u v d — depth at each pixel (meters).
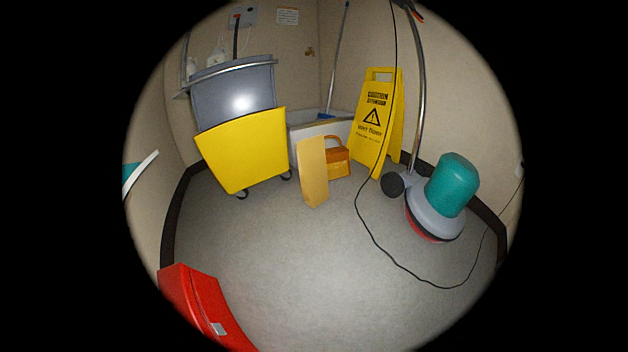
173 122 0.400
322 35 0.650
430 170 0.592
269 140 0.431
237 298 0.182
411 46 0.287
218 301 0.127
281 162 0.521
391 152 0.752
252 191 0.581
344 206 0.505
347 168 0.676
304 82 0.964
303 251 0.354
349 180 0.638
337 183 0.622
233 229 0.397
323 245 0.372
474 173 0.185
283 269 0.299
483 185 0.272
